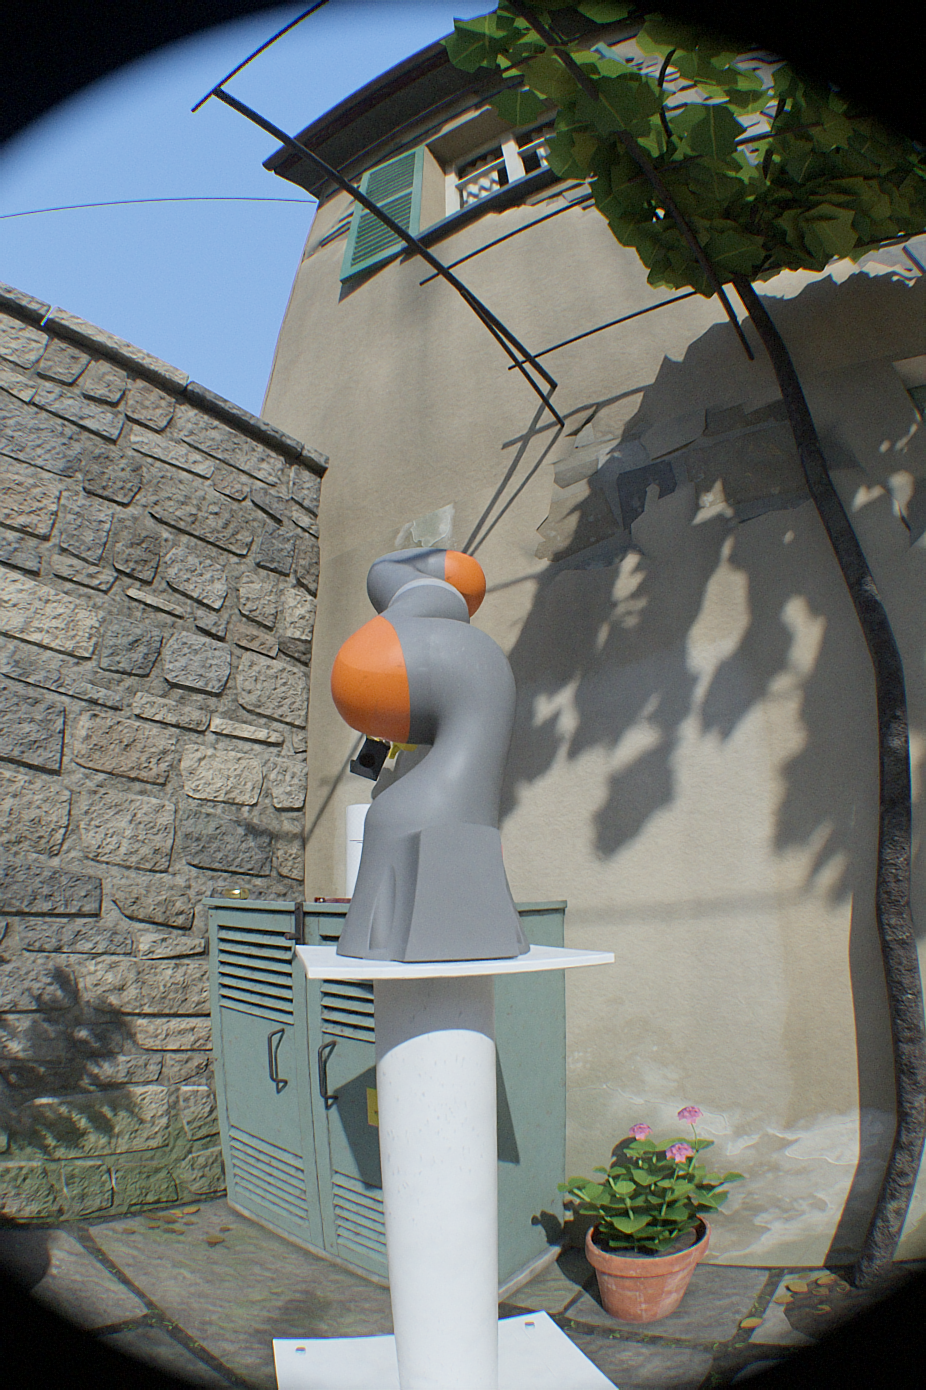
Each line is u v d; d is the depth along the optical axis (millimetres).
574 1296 922
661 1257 803
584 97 855
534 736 1597
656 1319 779
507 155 2683
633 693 1462
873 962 1002
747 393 1419
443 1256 594
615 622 1530
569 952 732
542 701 1605
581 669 1559
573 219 1912
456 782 775
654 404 1579
